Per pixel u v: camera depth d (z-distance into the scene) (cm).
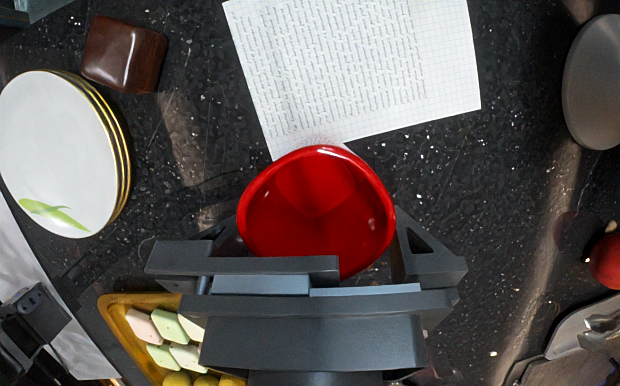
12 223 32.4
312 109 19.3
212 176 21.4
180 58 17.7
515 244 24.3
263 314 8.9
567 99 17.9
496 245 24.2
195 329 25.8
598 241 23.5
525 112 19.2
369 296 8.9
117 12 16.1
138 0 15.9
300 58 17.9
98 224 20.0
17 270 36.3
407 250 12.7
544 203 22.5
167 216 22.8
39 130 17.2
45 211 19.9
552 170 21.1
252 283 10.0
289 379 7.9
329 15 16.7
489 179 21.5
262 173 12.4
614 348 32.2
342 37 17.3
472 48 17.4
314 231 19.9
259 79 18.4
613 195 22.1
